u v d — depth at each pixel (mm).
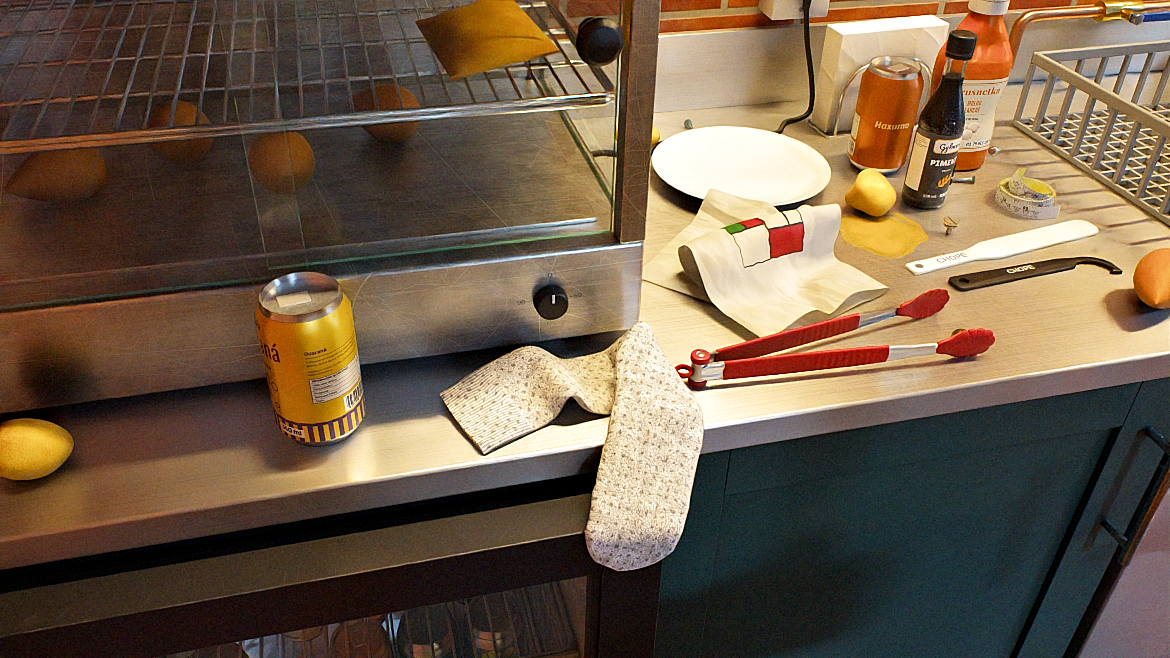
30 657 658
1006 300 915
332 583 690
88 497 684
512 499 769
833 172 1124
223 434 740
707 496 837
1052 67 1166
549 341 846
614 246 787
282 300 679
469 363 818
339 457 722
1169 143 1205
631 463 733
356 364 713
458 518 735
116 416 754
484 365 782
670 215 1033
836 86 1167
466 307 783
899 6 1268
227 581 682
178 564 693
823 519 910
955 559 1004
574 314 815
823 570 956
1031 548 1028
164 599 668
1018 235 1007
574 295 803
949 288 929
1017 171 1078
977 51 1051
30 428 681
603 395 775
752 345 813
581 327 825
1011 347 854
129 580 681
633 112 721
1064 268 957
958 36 956
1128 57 1233
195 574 686
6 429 677
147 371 743
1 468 674
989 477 937
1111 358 844
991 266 964
